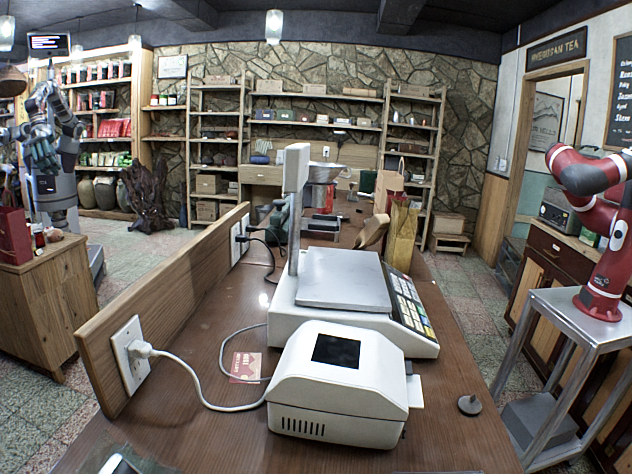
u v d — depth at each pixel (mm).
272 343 605
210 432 415
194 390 491
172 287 591
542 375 1671
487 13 2677
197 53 3607
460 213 3947
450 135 3658
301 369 390
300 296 603
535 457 943
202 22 3105
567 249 1545
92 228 3704
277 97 3709
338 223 1273
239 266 976
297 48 3504
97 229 3685
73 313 1492
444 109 3570
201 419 435
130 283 2522
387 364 432
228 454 383
